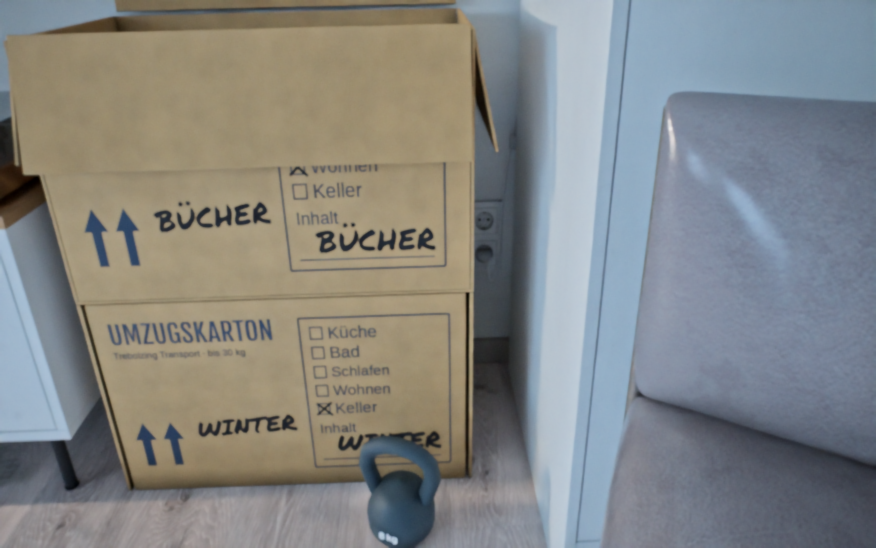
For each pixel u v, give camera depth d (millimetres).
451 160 898
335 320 1048
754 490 496
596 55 686
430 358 1085
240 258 996
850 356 503
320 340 1062
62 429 1079
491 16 1222
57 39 852
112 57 859
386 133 889
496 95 1284
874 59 659
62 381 1067
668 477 541
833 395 520
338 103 880
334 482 1188
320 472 1177
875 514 455
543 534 1080
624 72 656
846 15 640
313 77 873
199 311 1031
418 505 1018
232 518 1120
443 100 884
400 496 1016
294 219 973
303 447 1152
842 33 647
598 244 732
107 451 1274
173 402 1101
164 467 1158
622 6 627
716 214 551
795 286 518
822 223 503
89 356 1156
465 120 890
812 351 520
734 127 538
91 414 1377
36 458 1258
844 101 526
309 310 1038
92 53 857
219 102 874
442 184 960
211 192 951
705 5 631
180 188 946
